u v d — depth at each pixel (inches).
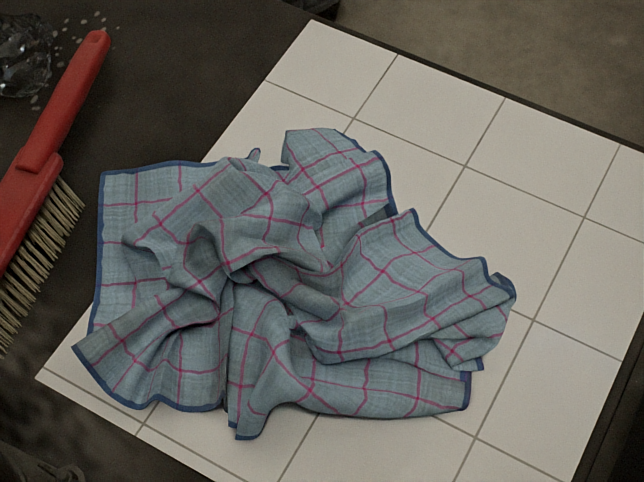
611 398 27.08
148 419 26.82
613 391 27.19
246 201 28.27
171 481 25.95
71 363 27.75
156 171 31.06
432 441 26.39
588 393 27.09
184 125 32.45
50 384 27.41
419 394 26.39
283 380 25.00
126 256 29.29
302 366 27.03
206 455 26.25
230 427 26.67
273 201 27.55
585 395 27.06
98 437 26.63
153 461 26.25
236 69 33.76
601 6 78.55
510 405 26.93
